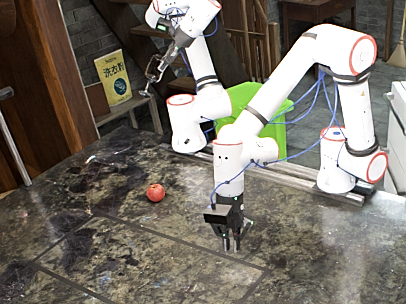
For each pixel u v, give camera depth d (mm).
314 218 1718
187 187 1854
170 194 1816
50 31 1839
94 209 1736
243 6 2955
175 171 1943
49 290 1415
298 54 1356
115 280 1457
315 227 1679
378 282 1480
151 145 2109
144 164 1983
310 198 1812
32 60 1961
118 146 2102
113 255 1544
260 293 1432
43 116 2187
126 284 1445
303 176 1925
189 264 1521
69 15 2707
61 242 1589
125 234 1628
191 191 1833
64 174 1921
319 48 1323
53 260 1519
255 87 2950
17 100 2213
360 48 1277
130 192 1823
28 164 2552
